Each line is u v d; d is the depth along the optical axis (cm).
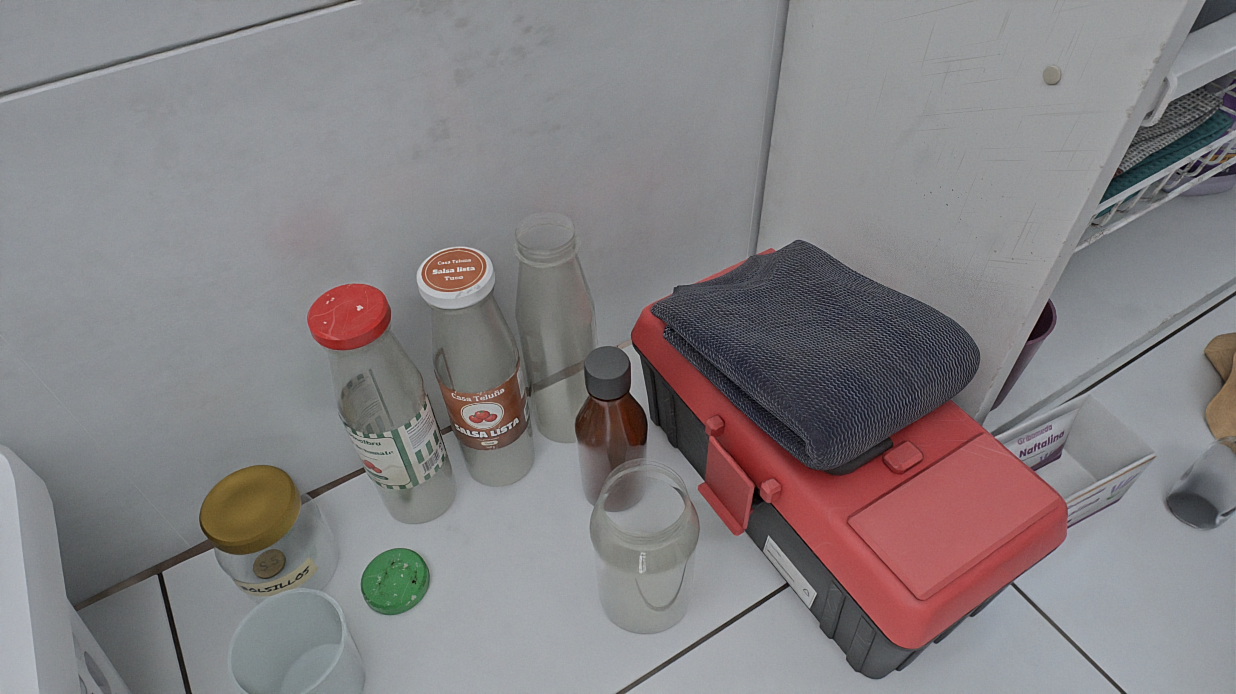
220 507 52.3
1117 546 58.3
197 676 53.8
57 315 43.1
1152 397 67.2
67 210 40.0
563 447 65.4
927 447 49.4
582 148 55.4
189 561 59.5
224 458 55.9
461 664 53.8
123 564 57.1
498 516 61.3
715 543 59.3
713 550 58.9
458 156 50.4
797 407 44.8
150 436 51.4
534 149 53.2
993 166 47.1
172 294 45.9
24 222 39.3
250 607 57.0
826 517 46.6
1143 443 56.5
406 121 46.9
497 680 53.1
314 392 56.5
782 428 47.3
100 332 45.1
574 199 58.1
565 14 48.0
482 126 49.9
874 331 48.6
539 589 57.2
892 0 48.5
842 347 47.7
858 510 46.2
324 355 54.8
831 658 53.4
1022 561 46.0
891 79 51.1
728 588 56.9
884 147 54.1
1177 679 51.9
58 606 36.1
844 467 47.5
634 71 53.6
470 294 48.3
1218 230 78.3
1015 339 51.3
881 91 52.3
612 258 64.4
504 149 51.9
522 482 63.3
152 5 36.4
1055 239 45.5
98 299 43.8
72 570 55.0
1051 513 46.2
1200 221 79.3
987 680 52.2
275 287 49.3
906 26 48.4
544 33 48.1
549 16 47.6
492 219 55.1
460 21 44.8
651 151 59.2
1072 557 57.8
